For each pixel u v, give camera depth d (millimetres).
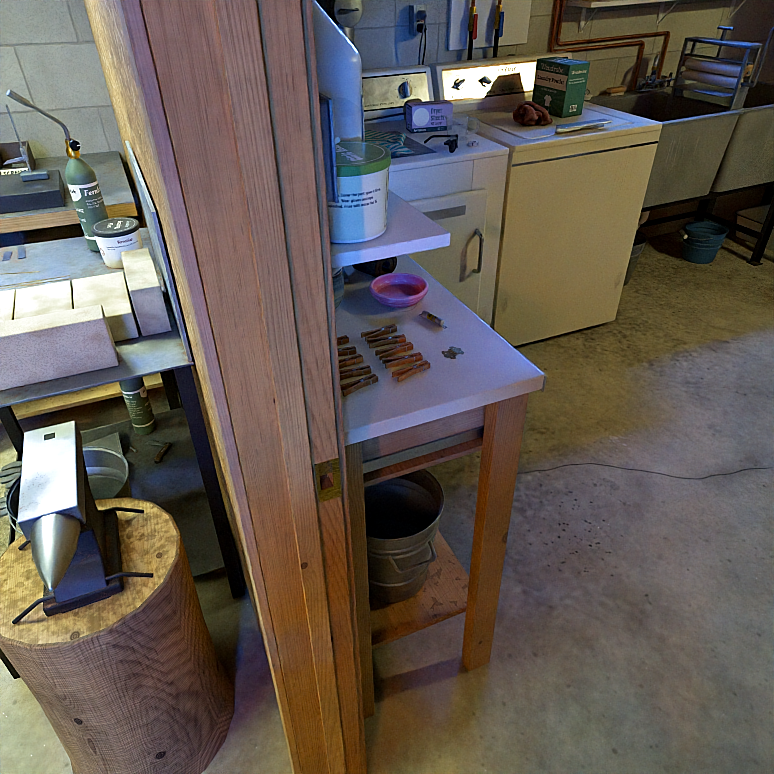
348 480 1016
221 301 615
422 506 1510
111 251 1641
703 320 2994
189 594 1222
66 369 1241
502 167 2215
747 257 3572
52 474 1047
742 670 1566
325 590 917
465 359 1100
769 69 3520
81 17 2167
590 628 1659
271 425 724
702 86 2966
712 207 3798
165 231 1053
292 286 637
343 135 865
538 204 2392
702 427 2337
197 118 519
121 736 1205
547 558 1847
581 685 1535
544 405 2461
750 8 3254
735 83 2762
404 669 1571
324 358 703
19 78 2188
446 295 1304
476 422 1148
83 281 1462
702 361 2703
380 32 2576
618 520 1966
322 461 788
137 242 1669
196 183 546
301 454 752
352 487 1028
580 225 2535
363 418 965
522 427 1126
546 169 2321
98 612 1063
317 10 813
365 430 955
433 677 1554
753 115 2817
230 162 548
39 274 1645
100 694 1115
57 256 1740
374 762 1398
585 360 2724
